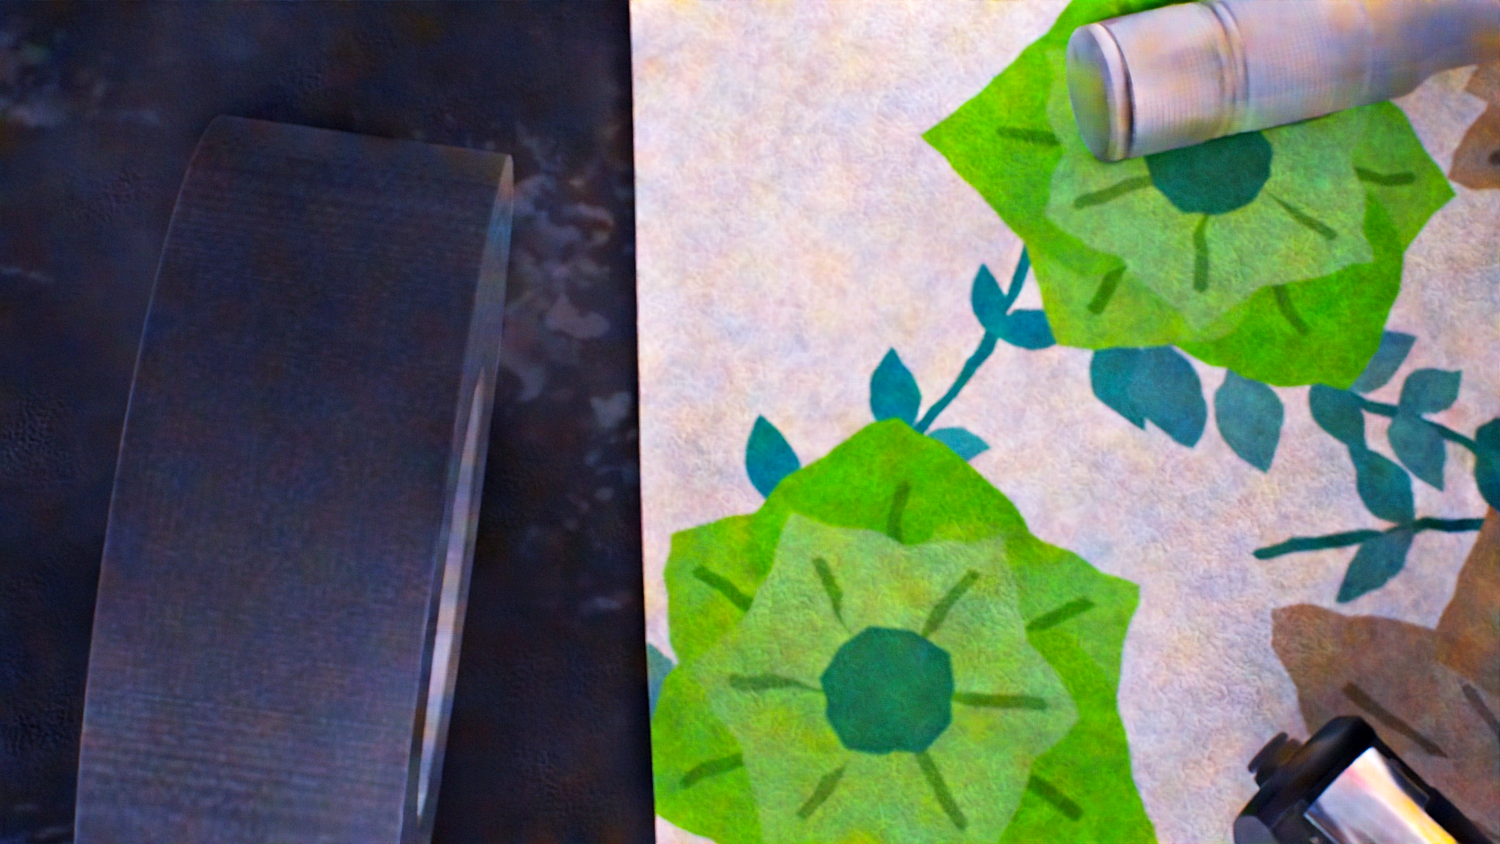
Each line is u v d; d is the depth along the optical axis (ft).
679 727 2.056
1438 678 2.115
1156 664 2.101
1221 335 2.191
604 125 2.218
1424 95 2.271
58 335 2.126
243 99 2.201
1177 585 2.122
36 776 2.018
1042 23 2.266
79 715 2.034
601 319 2.165
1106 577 2.120
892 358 2.163
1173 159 2.235
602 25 2.246
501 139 2.207
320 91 2.208
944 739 2.069
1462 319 2.212
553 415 2.137
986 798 2.057
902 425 2.146
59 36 2.206
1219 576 2.127
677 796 2.040
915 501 2.127
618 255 2.183
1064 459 2.148
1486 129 2.265
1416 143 2.257
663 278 2.170
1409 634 2.124
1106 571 2.121
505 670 2.070
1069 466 2.146
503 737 2.054
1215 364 2.183
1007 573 2.115
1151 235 2.213
